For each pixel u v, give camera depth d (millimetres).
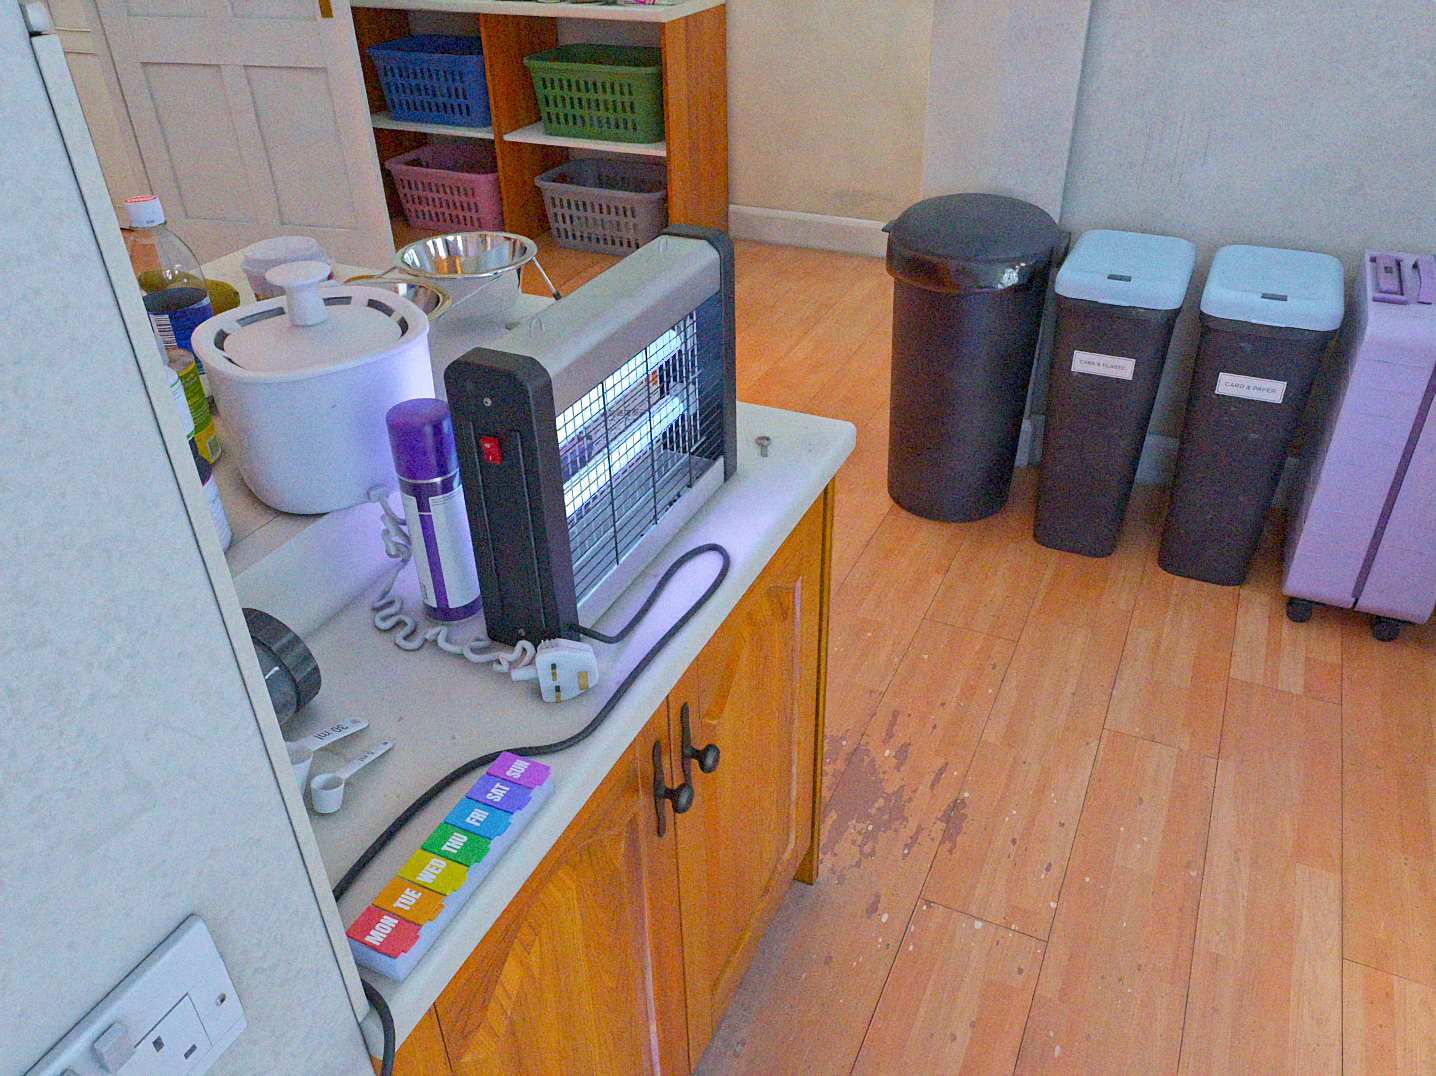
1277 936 1662
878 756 1998
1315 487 2132
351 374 932
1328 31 2169
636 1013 1159
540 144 4445
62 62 382
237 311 1025
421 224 4677
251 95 3727
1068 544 2523
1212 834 1830
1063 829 1846
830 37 3947
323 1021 643
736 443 1217
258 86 3709
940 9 2413
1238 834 1829
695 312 1122
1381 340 1940
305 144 3778
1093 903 1719
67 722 443
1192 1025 1543
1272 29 2206
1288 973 1609
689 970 1284
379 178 3785
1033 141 2468
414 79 4303
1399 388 1965
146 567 461
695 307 1053
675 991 1254
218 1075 571
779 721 1405
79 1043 473
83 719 450
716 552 1104
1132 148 2425
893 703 2117
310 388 918
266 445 944
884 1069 1498
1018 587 2427
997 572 2476
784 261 4253
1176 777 1940
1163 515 2662
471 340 1323
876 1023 1555
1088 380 2293
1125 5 2294
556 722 900
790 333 3654
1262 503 2283
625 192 4130
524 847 796
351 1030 671
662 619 1013
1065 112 2410
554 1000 961
